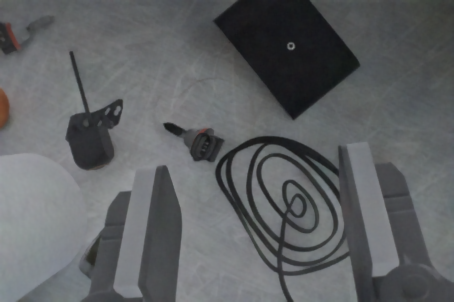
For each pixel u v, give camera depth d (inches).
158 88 19.69
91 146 18.11
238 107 19.52
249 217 19.53
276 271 19.45
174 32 19.57
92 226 20.07
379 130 19.22
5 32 18.68
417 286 3.51
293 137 19.43
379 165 4.81
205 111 19.61
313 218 19.50
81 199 19.75
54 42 19.89
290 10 18.06
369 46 19.12
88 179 20.00
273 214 19.59
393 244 3.93
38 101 20.02
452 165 19.08
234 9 18.18
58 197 17.80
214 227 19.75
